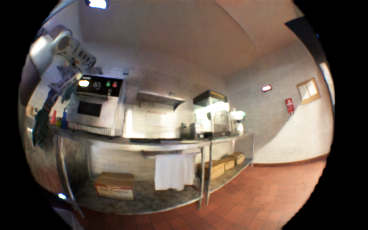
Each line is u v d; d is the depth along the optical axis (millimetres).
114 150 965
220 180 934
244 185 845
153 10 806
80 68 387
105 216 237
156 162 497
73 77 337
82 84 491
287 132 851
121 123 922
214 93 1369
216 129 1204
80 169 478
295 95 715
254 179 882
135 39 1335
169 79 1662
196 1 650
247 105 1920
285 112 959
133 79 1336
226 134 1294
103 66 1113
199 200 642
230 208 478
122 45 1353
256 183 746
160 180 475
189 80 1900
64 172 184
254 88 1742
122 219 304
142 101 1330
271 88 1280
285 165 652
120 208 344
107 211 241
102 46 1133
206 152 1648
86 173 576
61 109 614
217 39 1329
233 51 1533
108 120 541
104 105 547
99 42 1102
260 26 682
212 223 330
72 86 531
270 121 1295
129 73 1323
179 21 1043
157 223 374
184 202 571
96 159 792
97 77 577
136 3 617
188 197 655
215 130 1190
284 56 806
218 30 1123
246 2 384
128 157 1030
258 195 467
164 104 1490
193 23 1066
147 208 444
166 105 1503
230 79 2478
